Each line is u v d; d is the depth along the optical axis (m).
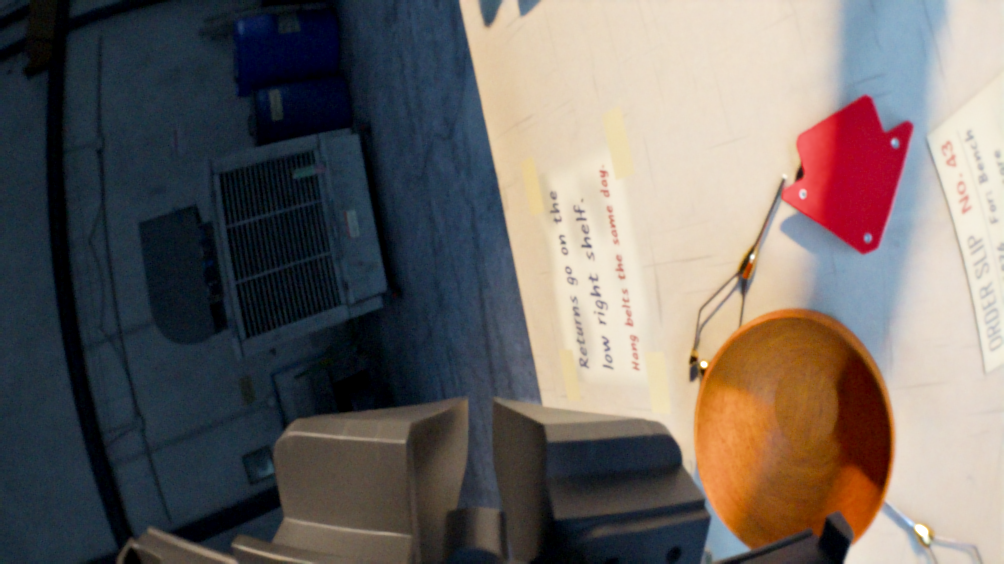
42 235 2.440
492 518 0.056
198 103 3.614
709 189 0.232
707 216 0.237
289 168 2.652
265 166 2.519
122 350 2.981
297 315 2.593
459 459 0.125
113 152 3.003
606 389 0.337
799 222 0.188
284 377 4.045
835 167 0.156
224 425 3.602
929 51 0.105
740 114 0.205
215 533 3.272
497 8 0.351
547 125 0.334
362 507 0.073
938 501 0.121
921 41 0.107
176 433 3.276
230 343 3.728
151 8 3.214
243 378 3.776
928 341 0.129
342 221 2.686
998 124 0.078
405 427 0.075
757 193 0.206
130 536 2.780
